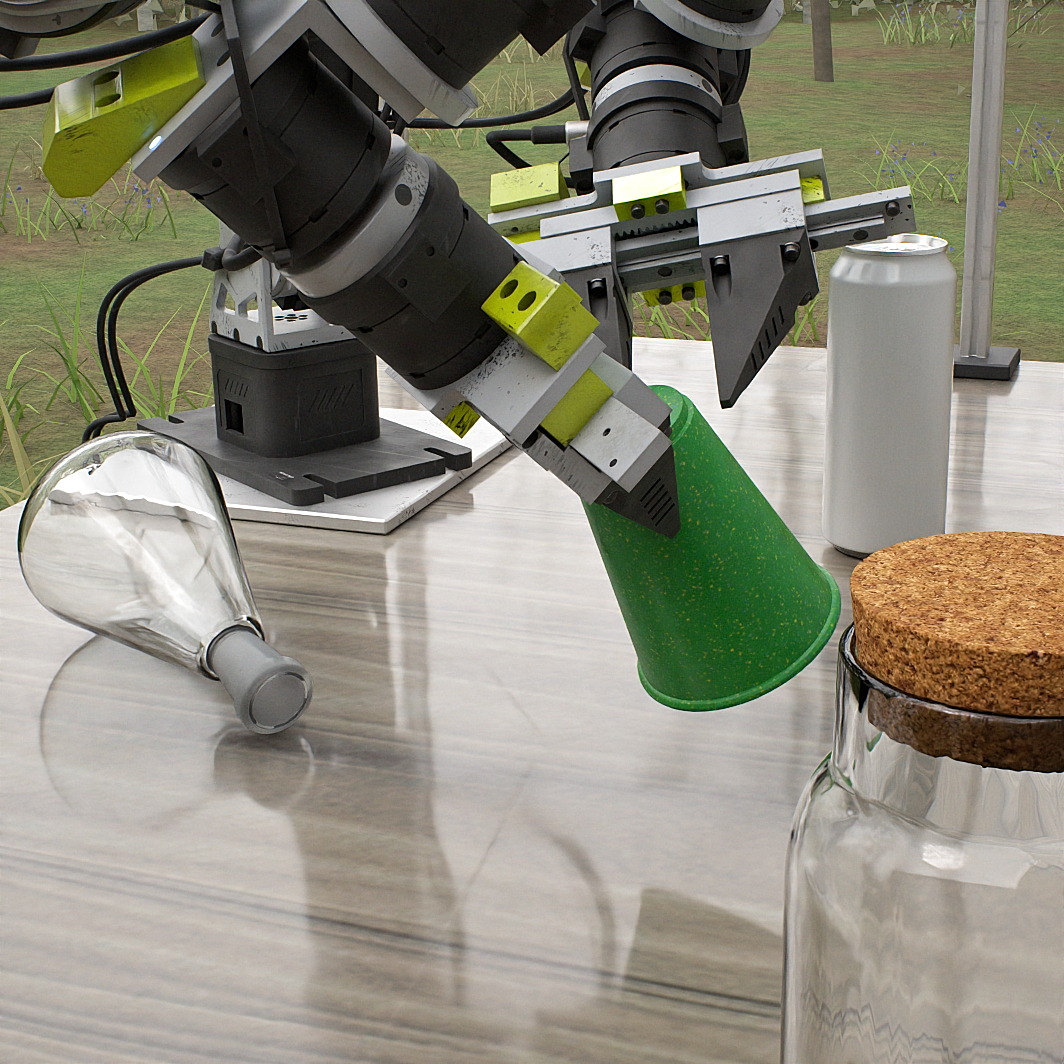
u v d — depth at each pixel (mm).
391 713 829
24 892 683
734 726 807
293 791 757
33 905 674
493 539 1055
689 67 813
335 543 1054
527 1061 576
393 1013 603
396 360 616
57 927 659
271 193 556
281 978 624
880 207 750
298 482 1101
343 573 1006
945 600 380
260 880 688
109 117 551
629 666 874
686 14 782
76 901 676
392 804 744
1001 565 399
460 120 572
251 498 1107
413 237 581
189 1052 584
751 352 732
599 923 653
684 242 766
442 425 1254
